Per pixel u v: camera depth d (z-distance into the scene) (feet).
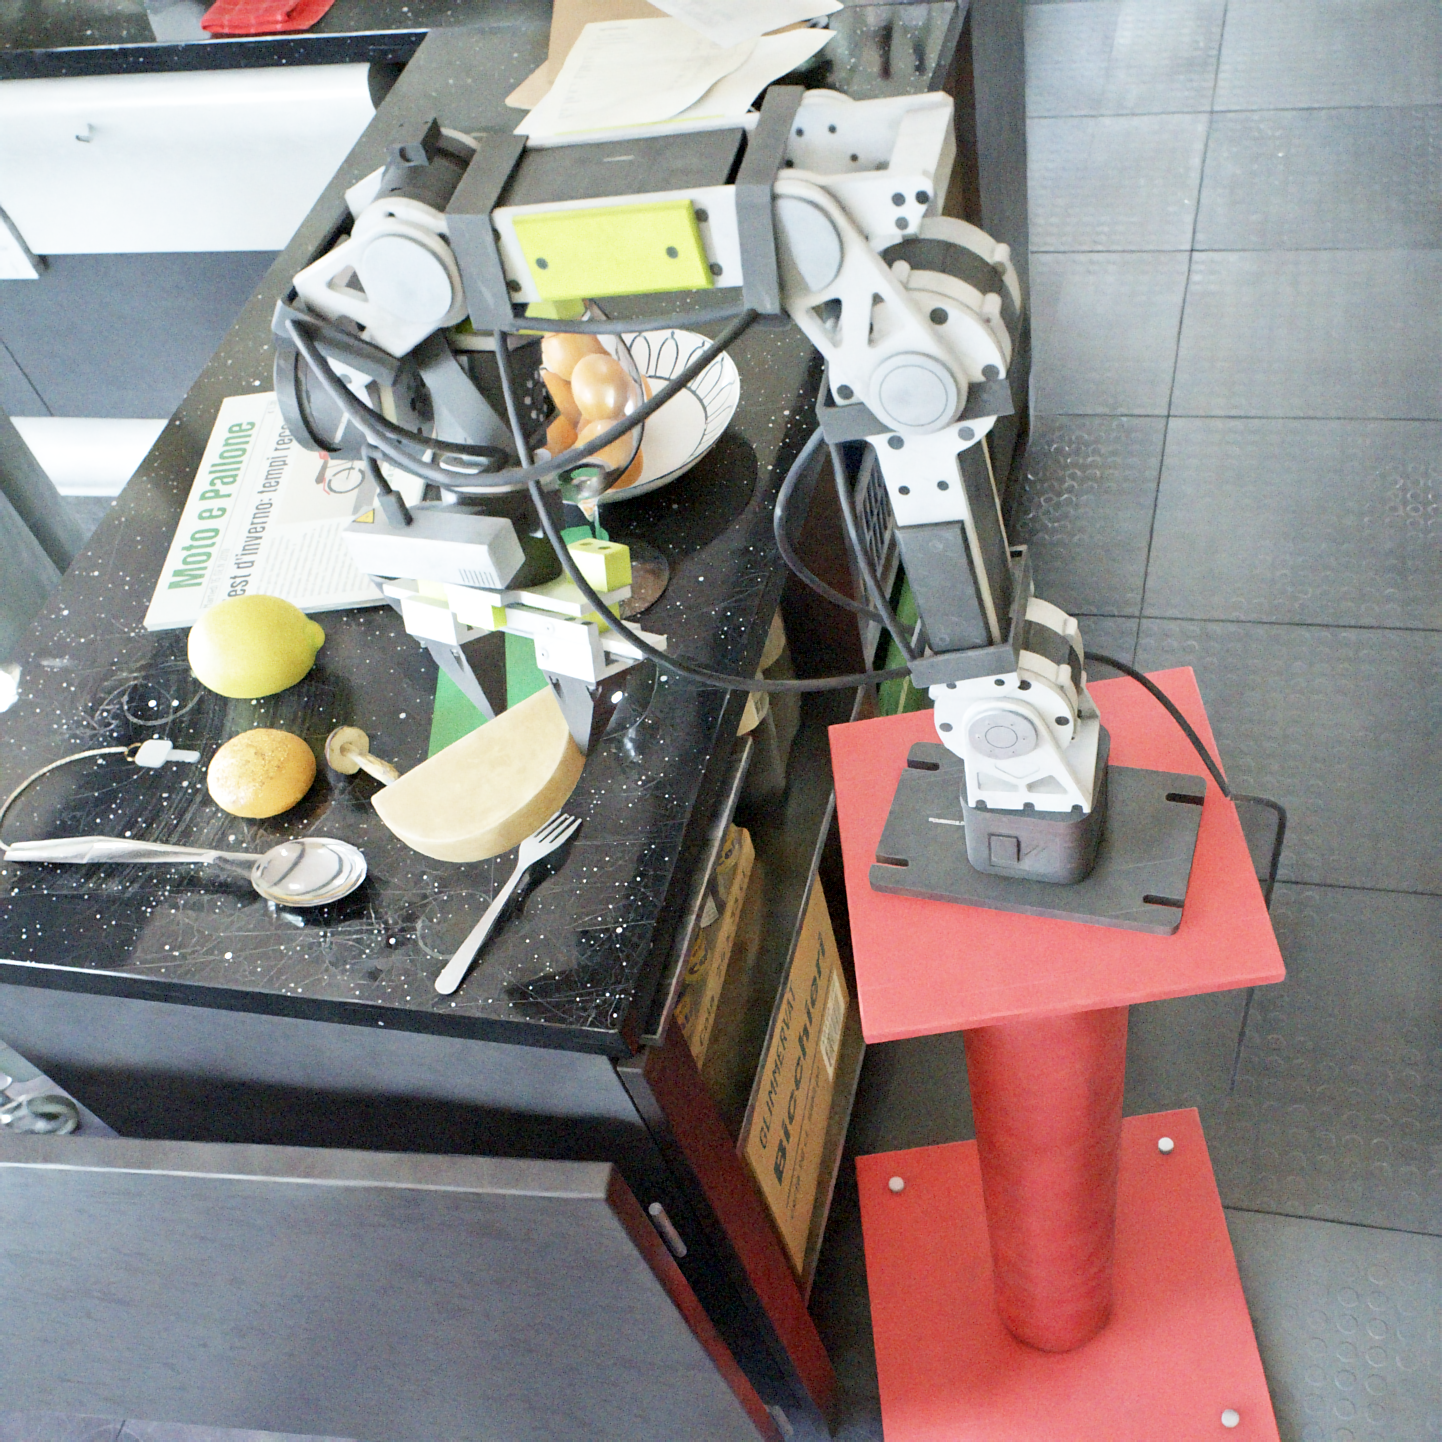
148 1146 3.339
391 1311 3.990
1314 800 6.764
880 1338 5.642
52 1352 4.845
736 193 1.935
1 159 6.359
